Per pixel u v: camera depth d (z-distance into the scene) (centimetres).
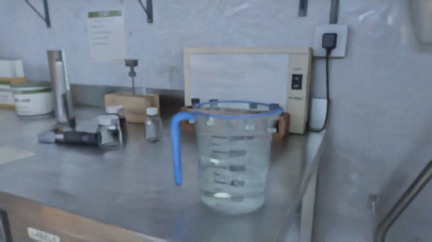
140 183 55.4
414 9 63.2
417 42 79.4
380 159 89.9
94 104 128.0
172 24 108.0
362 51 85.1
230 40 100.4
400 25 80.0
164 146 76.0
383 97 85.7
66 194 51.4
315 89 92.9
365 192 94.0
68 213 46.1
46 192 52.2
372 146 90.0
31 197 50.5
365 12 82.6
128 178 57.6
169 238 39.4
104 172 60.4
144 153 71.1
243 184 42.6
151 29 112.1
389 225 62.8
